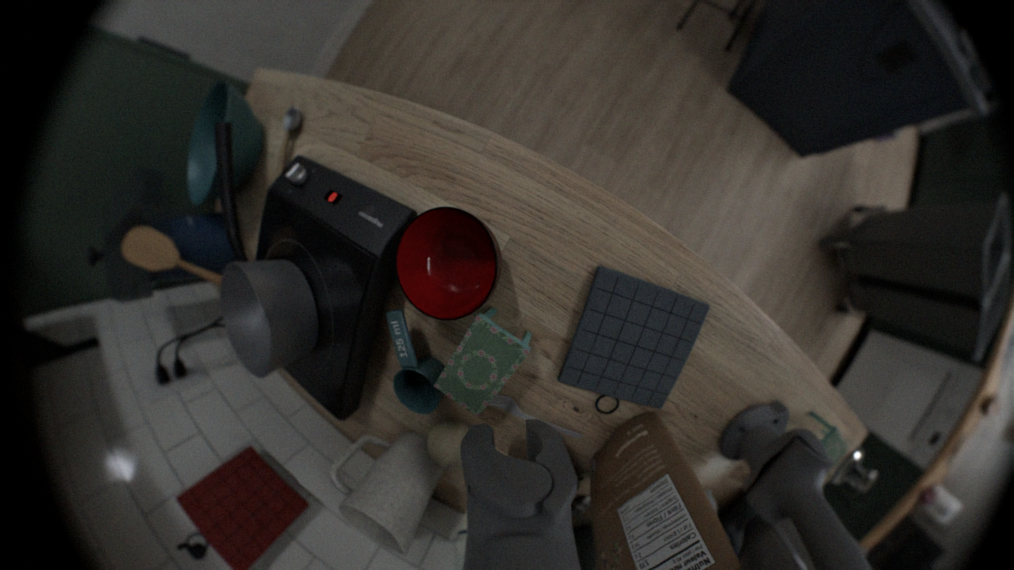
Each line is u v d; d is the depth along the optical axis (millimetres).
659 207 1036
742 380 264
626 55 882
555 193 259
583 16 853
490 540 93
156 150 166
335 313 270
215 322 294
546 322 290
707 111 880
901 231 409
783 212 907
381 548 263
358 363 304
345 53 1055
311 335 266
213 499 143
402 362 280
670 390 274
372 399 364
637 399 283
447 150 265
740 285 1034
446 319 235
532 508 108
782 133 782
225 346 349
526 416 307
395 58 1036
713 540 114
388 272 280
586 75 944
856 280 695
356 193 264
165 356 218
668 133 949
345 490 227
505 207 270
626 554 164
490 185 267
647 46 847
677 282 257
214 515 129
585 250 267
